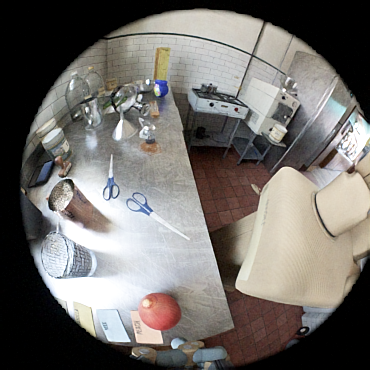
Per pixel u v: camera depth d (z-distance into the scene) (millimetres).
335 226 130
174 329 143
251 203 1502
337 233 131
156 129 468
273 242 161
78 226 195
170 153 399
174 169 363
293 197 189
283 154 1548
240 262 317
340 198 121
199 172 1610
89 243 196
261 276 137
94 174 294
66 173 259
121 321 124
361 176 90
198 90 1199
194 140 1554
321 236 143
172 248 242
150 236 246
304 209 171
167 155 391
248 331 644
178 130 490
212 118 1678
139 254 219
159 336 125
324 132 1145
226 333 634
